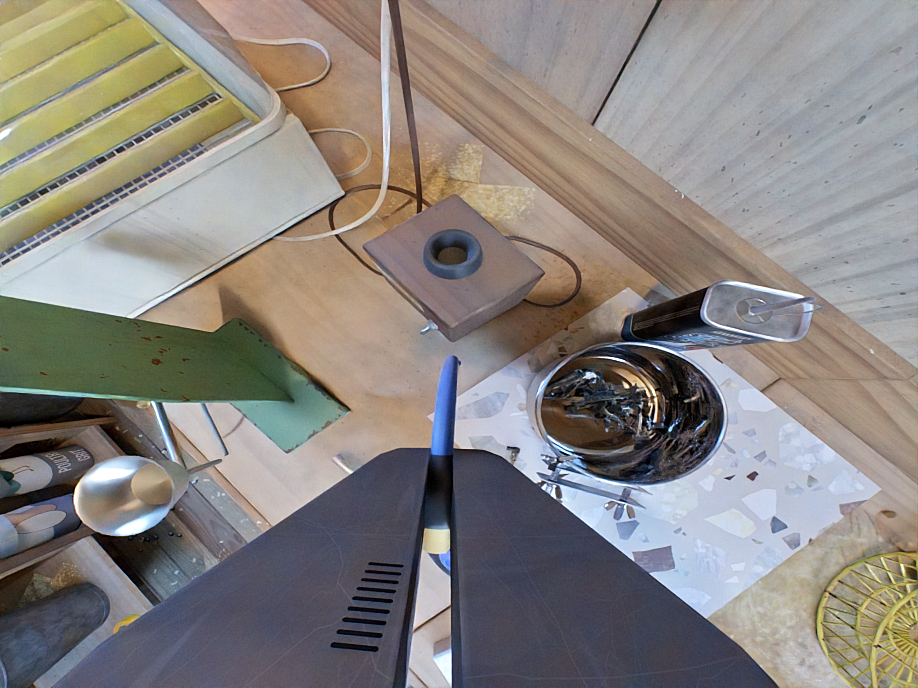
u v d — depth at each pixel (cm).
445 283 22.0
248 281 32.1
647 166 24.1
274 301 31.8
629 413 27.3
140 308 30.3
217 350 27.2
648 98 20.4
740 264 23.6
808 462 28.7
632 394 27.1
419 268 22.1
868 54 13.2
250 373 27.8
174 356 21.9
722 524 28.1
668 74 18.6
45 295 23.7
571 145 25.9
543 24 21.3
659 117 20.8
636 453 27.9
